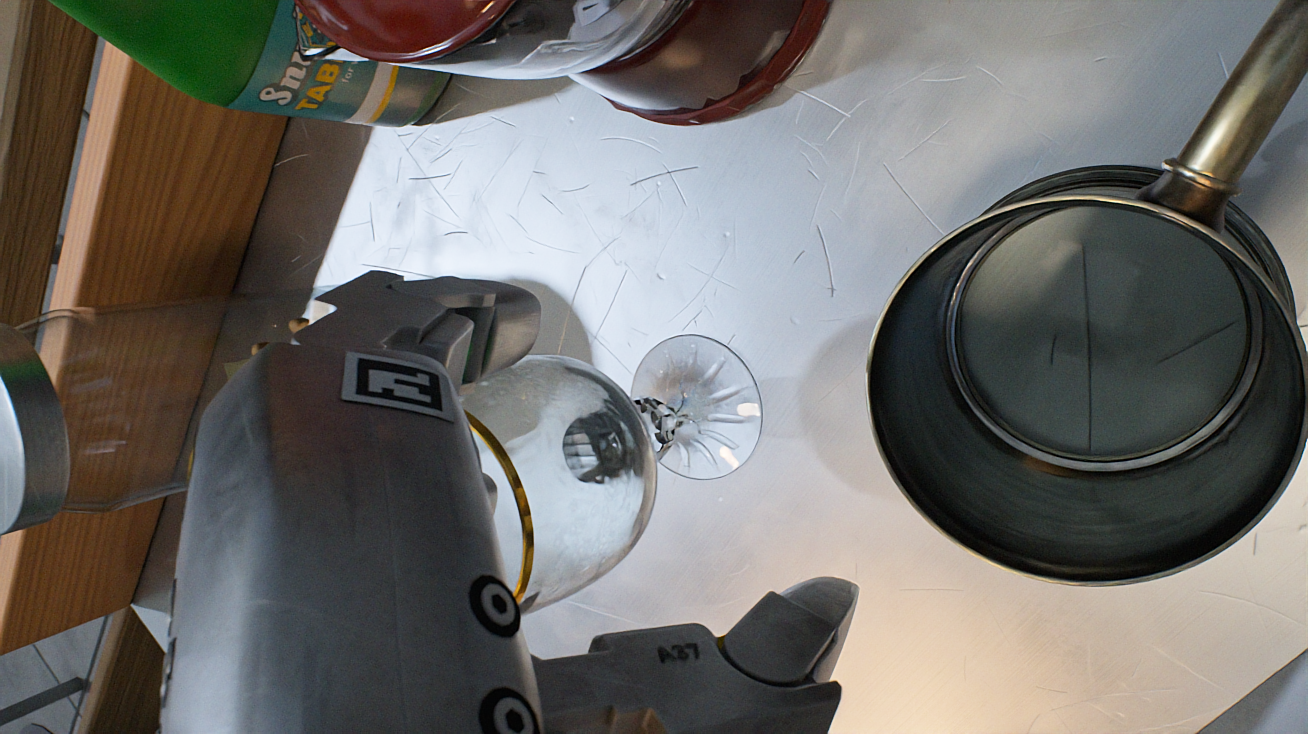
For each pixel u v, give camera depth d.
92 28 0.282
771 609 0.151
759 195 0.328
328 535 0.095
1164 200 0.160
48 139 0.456
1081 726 0.298
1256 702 1.019
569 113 0.366
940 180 0.293
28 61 0.424
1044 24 0.269
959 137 0.287
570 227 0.376
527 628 0.430
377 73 0.359
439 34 0.198
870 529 0.327
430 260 0.423
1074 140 0.270
